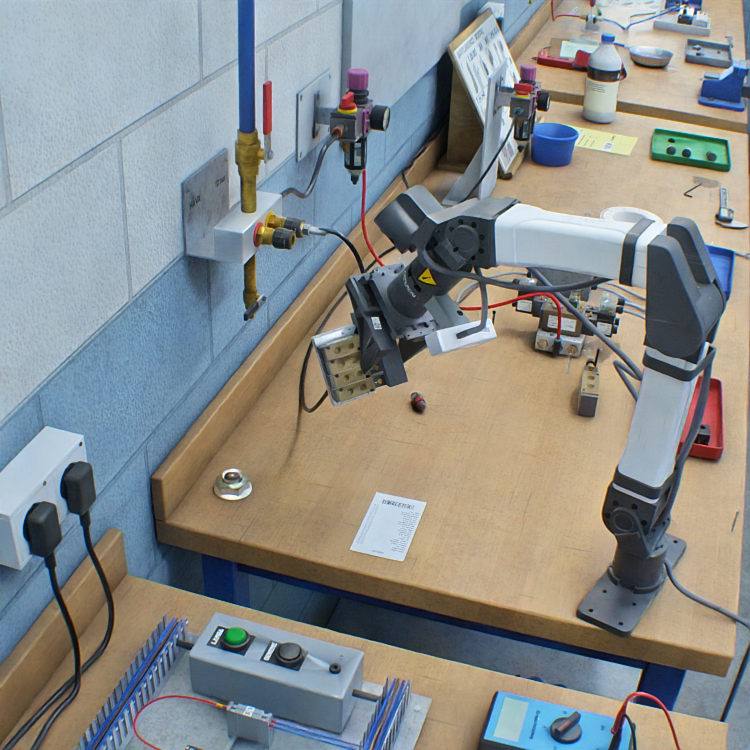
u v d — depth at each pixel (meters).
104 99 1.058
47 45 0.938
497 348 1.779
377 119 1.641
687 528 1.397
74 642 1.102
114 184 1.116
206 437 1.455
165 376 1.338
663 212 2.302
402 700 1.060
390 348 1.306
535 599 1.279
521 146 2.233
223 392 1.513
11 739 1.057
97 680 1.144
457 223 1.184
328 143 1.558
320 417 1.592
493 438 1.561
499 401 1.644
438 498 1.439
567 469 1.502
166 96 1.186
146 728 1.071
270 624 1.231
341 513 1.406
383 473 1.482
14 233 0.956
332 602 2.428
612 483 1.231
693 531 1.392
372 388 1.380
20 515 0.976
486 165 2.229
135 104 1.122
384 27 1.874
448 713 1.125
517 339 1.806
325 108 1.650
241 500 1.422
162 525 1.383
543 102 2.155
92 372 1.154
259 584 1.876
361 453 1.520
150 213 1.210
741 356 1.786
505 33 3.128
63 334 1.079
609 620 1.235
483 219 1.161
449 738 1.096
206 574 1.456
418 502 1.430
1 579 1.046
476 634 2.189
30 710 1.100
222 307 1.472
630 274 1.091
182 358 1.377
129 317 1.213
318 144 1.718
